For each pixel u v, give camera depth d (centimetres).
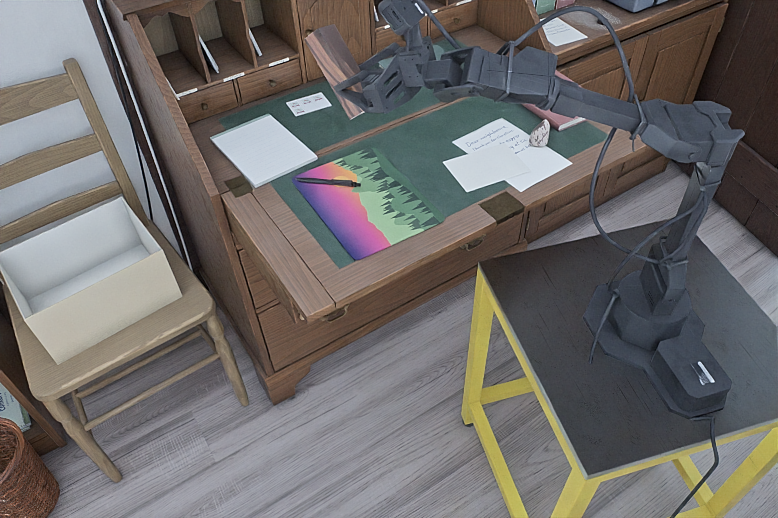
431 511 153.6
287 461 163.9
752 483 124.3
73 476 162.2
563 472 159.7
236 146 132.5
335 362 185.6
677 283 97.5
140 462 164.6
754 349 107.9
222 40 151.2
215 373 184.0
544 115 136.5
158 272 136.6
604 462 94.2
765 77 194.9
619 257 124.3
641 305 105.2
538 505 153.9
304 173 126.2
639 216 226.9
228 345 155.4
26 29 129.6
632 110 79.8
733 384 103.1
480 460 162.7
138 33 116.5
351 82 81.5
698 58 203.0
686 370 99.1
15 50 130.8
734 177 215.7
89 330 133.0
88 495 158.5
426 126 137.2
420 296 186.0
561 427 99.0
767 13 187.9
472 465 161.8
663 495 154.6
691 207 84.5
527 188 121.6
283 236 113.8
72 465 164.4
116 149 148.9
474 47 75.6
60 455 166.5
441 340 190.3
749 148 207.1
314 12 140.5
